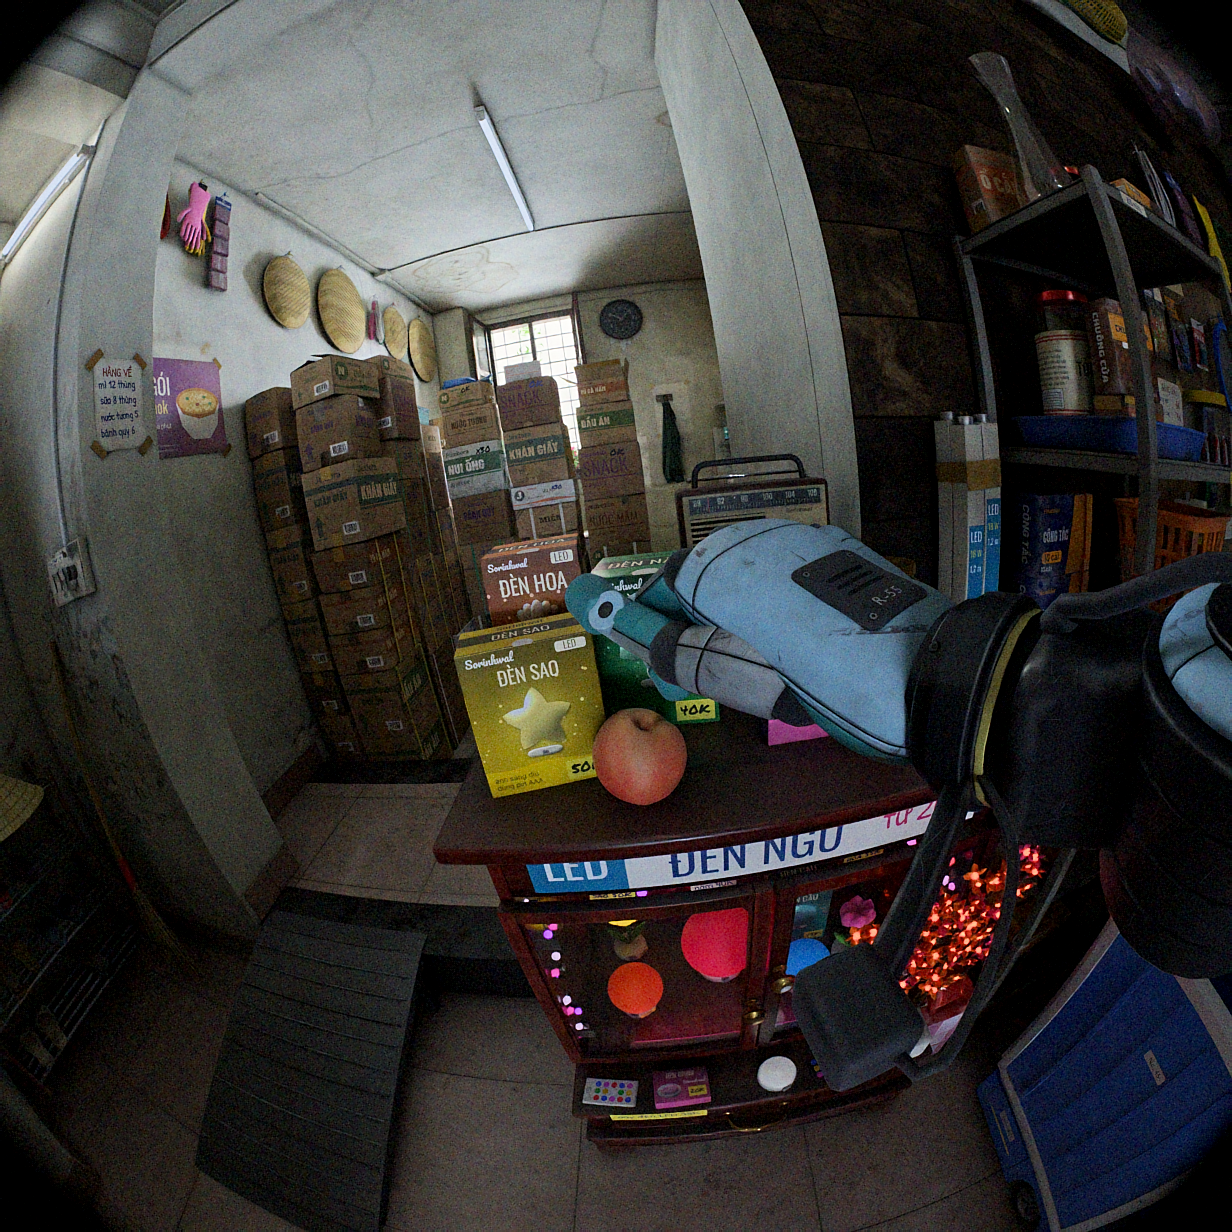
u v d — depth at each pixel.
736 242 0.925
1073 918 0.602
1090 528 0.540
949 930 0.396
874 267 0.544
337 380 1.481
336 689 1.815
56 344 0.518
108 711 0.792
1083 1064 0.244
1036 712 0.083
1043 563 0.555
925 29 0.338
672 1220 0.408
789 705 0.159
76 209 0.394
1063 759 0.080
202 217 0.984
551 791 0.444
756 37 0.413
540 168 1.785
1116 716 0.068
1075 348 0.400
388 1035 0.750
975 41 0.319
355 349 2.335
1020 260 0.486
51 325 0.503
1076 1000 0.324
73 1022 0.461
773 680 0.159
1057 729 0.079
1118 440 0.347
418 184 1.684
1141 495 0.311
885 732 0.128
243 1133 0.431
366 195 1.633
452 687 2.370
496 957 0.939
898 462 0.628
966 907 0.377
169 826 0.886
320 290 1.924
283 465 1.564
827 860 0.451
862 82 0.426
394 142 1.300
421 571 2.165
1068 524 0.538
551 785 0.451
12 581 0.703
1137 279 0.371
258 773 1.454
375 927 1.020
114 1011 0.611
